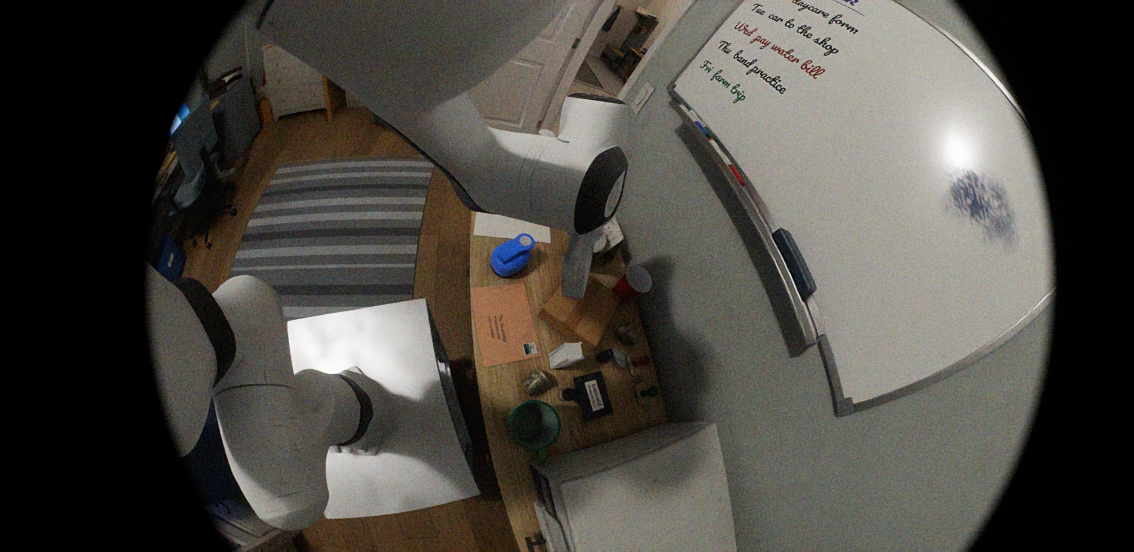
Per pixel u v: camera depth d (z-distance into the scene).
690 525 0.316
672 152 0.632
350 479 0.244
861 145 0.229
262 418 0.058
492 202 0.236
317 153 1.022
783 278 0.331
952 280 0.119
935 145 0.107
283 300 0.675
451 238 1.385
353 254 1.019
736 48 0.386
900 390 0.181
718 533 0.323
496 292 0.571
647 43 4.140
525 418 0.473
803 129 0.316
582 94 0.228
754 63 0.362
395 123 0.094
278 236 0.725
